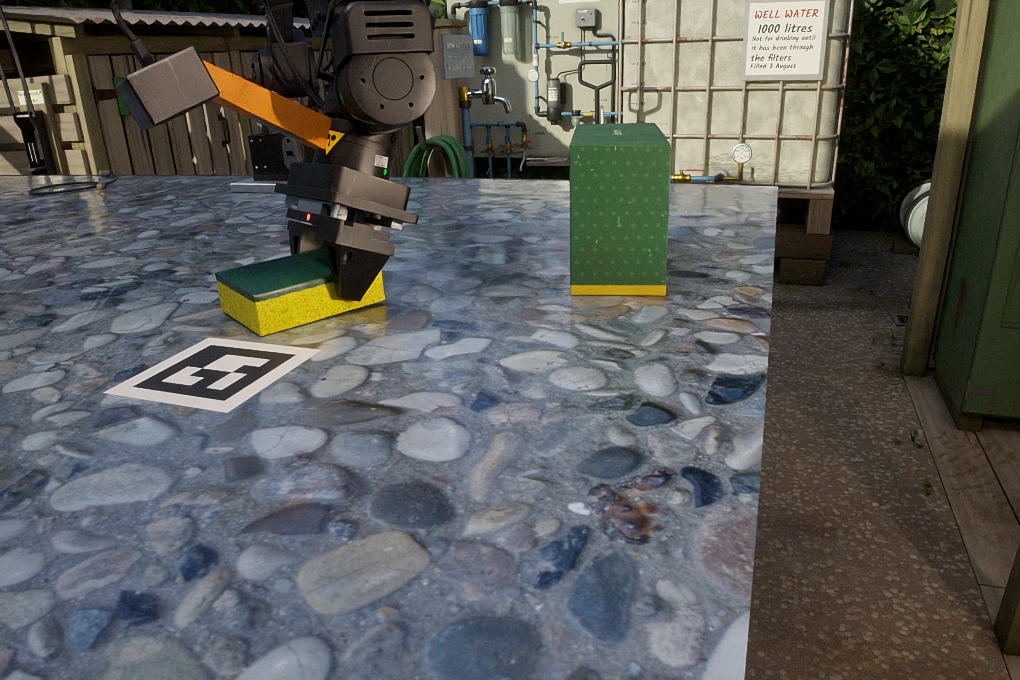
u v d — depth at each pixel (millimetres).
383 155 512
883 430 2026
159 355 453
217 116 2962
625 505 283
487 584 243
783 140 3148
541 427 346
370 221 534
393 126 461
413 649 217
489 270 606
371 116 447
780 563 1518
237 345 464
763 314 482
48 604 239
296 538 271
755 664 1266
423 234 743
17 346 479
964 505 1674
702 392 375
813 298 3128
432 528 274
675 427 341
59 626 229
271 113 476
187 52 422
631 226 510
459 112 2089
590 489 295
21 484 312
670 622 223
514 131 4625
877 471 1830
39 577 252
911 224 3652
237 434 350
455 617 229
